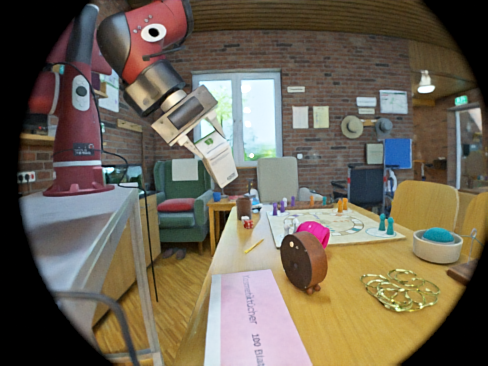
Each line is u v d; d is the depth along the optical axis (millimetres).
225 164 436
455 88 3590
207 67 2853
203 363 254
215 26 2740
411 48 2901
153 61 330
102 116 1800
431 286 384
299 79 2896
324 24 2710
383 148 2987
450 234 485
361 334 293
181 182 2713
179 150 2919
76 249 175
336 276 471
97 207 362
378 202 2284
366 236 674
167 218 2120
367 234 691
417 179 5355
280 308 300
